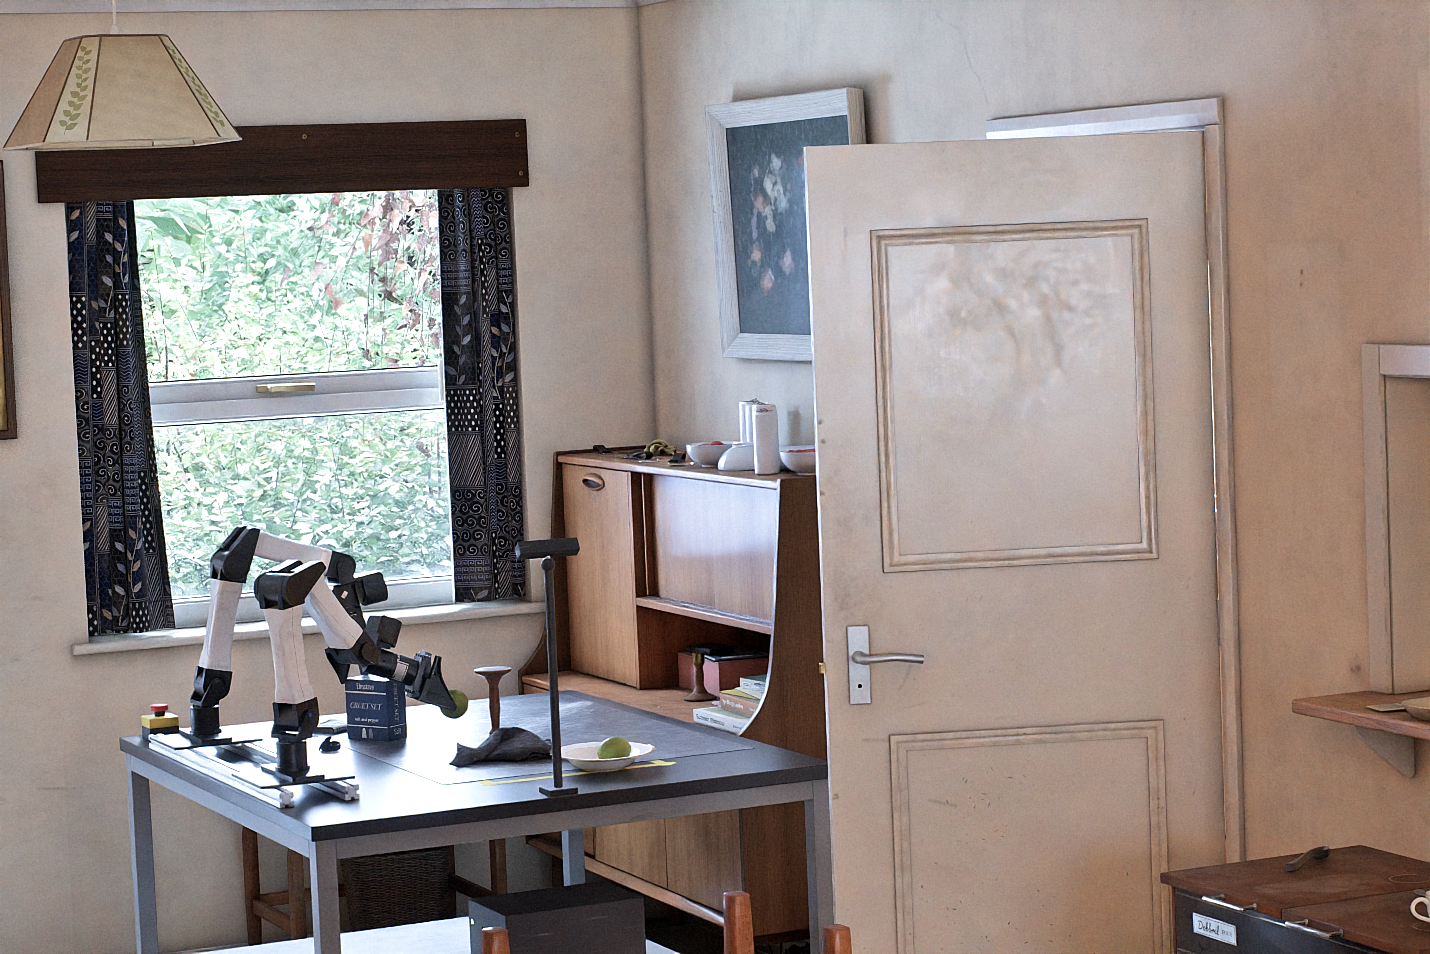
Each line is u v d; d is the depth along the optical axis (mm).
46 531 7997
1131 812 6240
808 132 7631
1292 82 5891
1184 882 5513
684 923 8666
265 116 8172
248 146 8141
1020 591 6189
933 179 6117
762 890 7260
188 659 8162
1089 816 6233
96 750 8077
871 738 6182
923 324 6135
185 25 8076
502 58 8426
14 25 7901
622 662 8175
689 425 8455
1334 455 5852
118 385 8142
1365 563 5789
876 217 6112
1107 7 6448
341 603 7179
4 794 7987
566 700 7655
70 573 8027
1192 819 6253
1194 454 6202
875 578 6161
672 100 8410
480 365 8464
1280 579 6035
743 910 3762
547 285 8511
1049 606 6196
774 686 7246
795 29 7727
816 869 6611
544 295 8508
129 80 6195
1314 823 5989
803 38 7692
